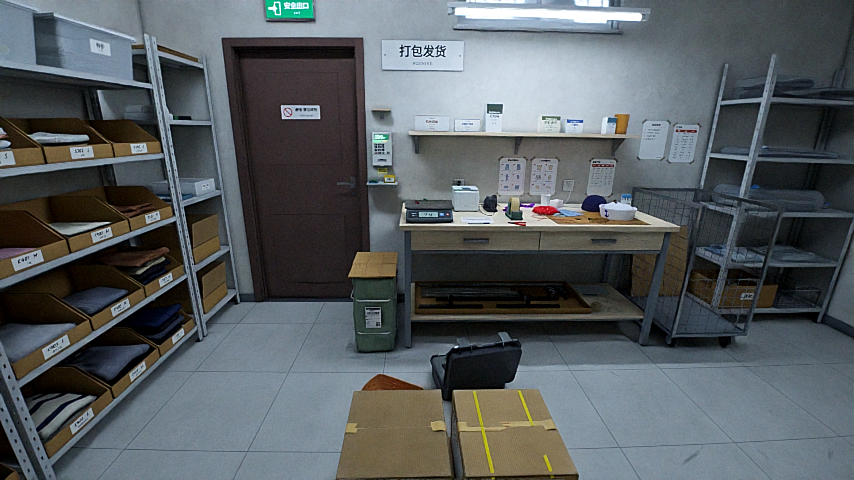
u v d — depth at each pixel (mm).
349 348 2514
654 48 2646
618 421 1879
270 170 2922
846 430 1781
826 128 2804
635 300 2938
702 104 2768
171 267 2374
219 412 1915
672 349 2516
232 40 2565
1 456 1448
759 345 2554
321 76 2722
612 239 2305
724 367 2312
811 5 2569
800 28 2615
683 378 2211
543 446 1297
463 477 1217
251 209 2943
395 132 2789
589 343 2592
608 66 2678
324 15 2545
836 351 2466
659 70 2692
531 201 2968
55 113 1910
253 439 1751
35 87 1796
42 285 1822
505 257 3106
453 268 3126
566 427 1843
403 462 1232
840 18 2596
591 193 2957
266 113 2790
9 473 1315
